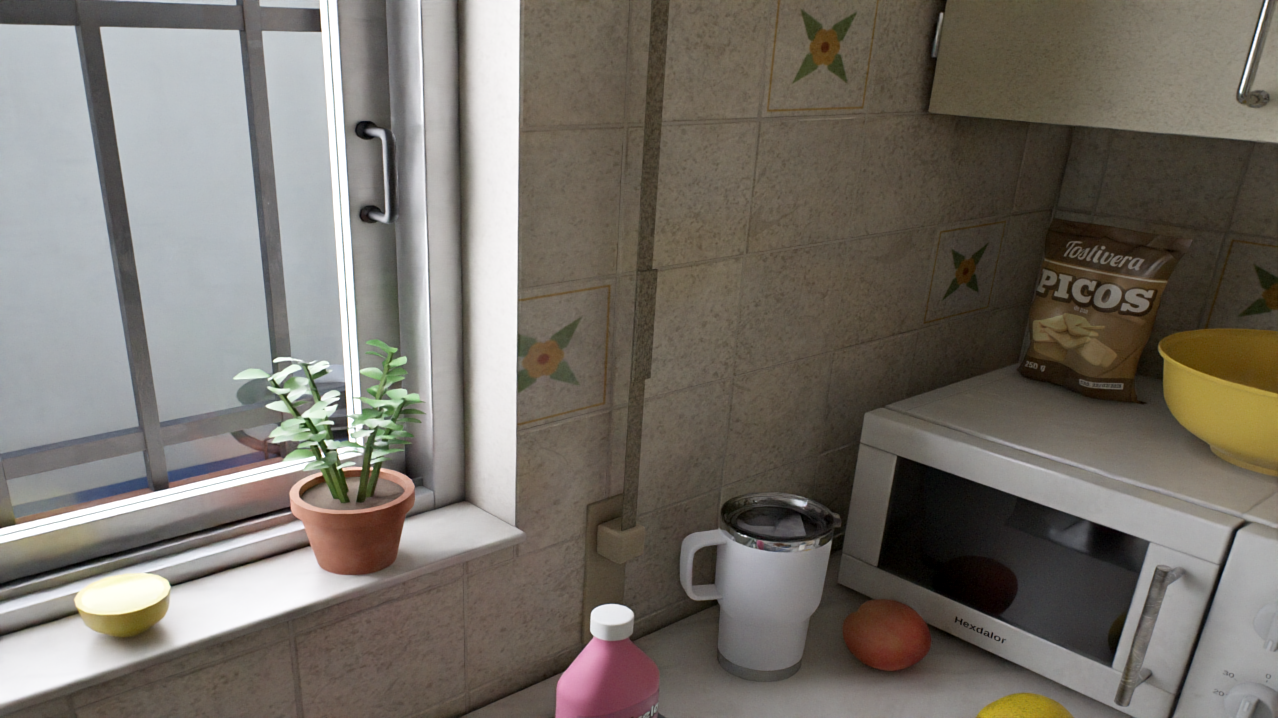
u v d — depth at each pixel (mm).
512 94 770
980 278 1282
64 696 703
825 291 1088
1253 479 946
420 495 933
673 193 899
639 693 778
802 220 1023
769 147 956
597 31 789
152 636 737
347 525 791
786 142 968
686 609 1130
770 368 1076
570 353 888
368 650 860
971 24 1015
